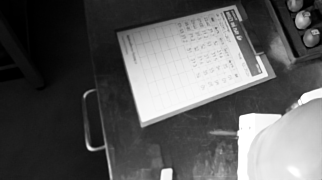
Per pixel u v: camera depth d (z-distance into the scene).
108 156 0.615
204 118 0.706
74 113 1.451
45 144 1.360
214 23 0.831
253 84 0.779
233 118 0.726
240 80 0.773
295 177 0.286
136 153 0.632
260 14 0.896
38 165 1.317
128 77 0.697
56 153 1.356
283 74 0.822
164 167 0.634
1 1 1.334
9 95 1.409
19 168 1.293
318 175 0.282
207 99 0.726
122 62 0.712
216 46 0.800
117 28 0.748
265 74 0.802
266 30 0.875
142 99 0.683
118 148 0.627
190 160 0.655
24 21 1.362
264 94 0.778
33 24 1.591
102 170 1.375
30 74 1.339
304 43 0.867
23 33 1.336
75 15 1.679
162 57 0.742
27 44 1.320
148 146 0.644
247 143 0.509
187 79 0.734
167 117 0.680
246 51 0.819
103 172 1.373
